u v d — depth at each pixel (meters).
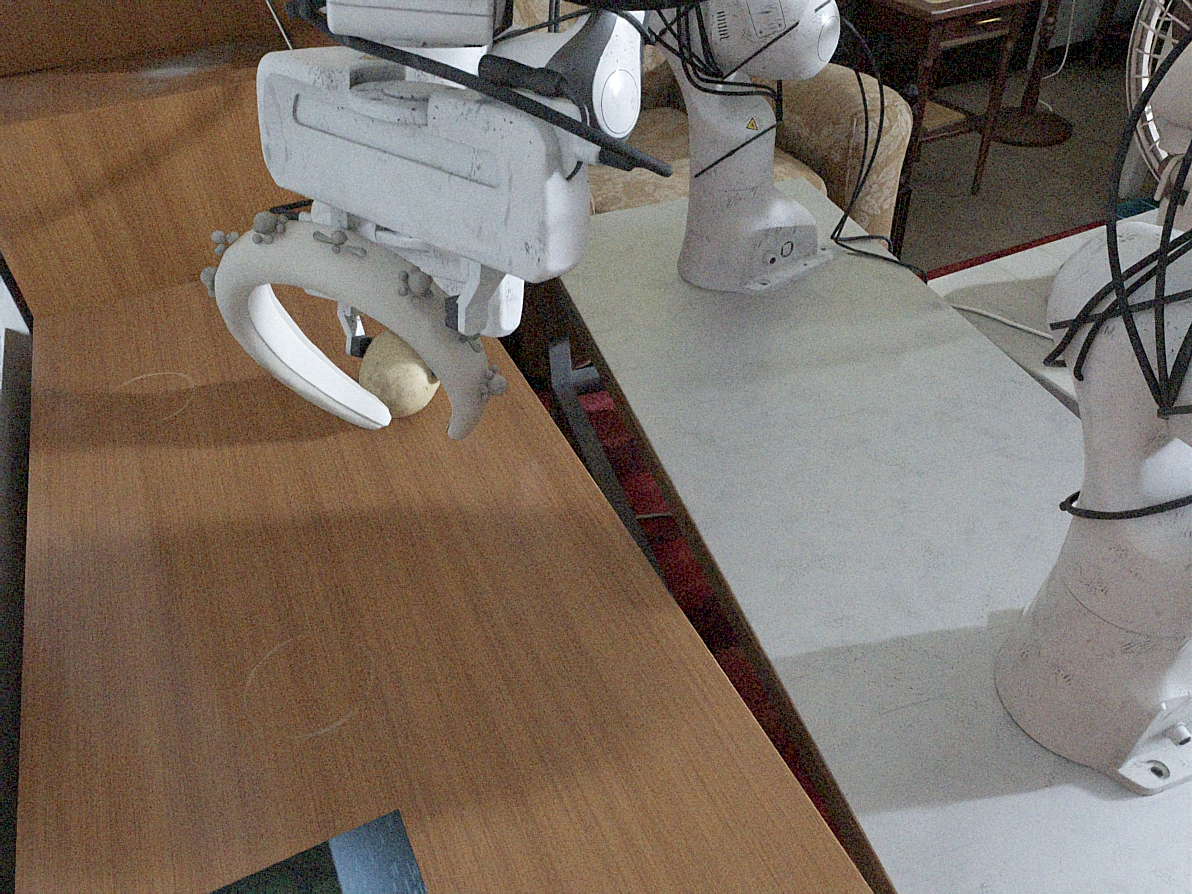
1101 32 3.193
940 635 0.841
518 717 0.588
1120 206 2.300
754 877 0.505
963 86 3.212
